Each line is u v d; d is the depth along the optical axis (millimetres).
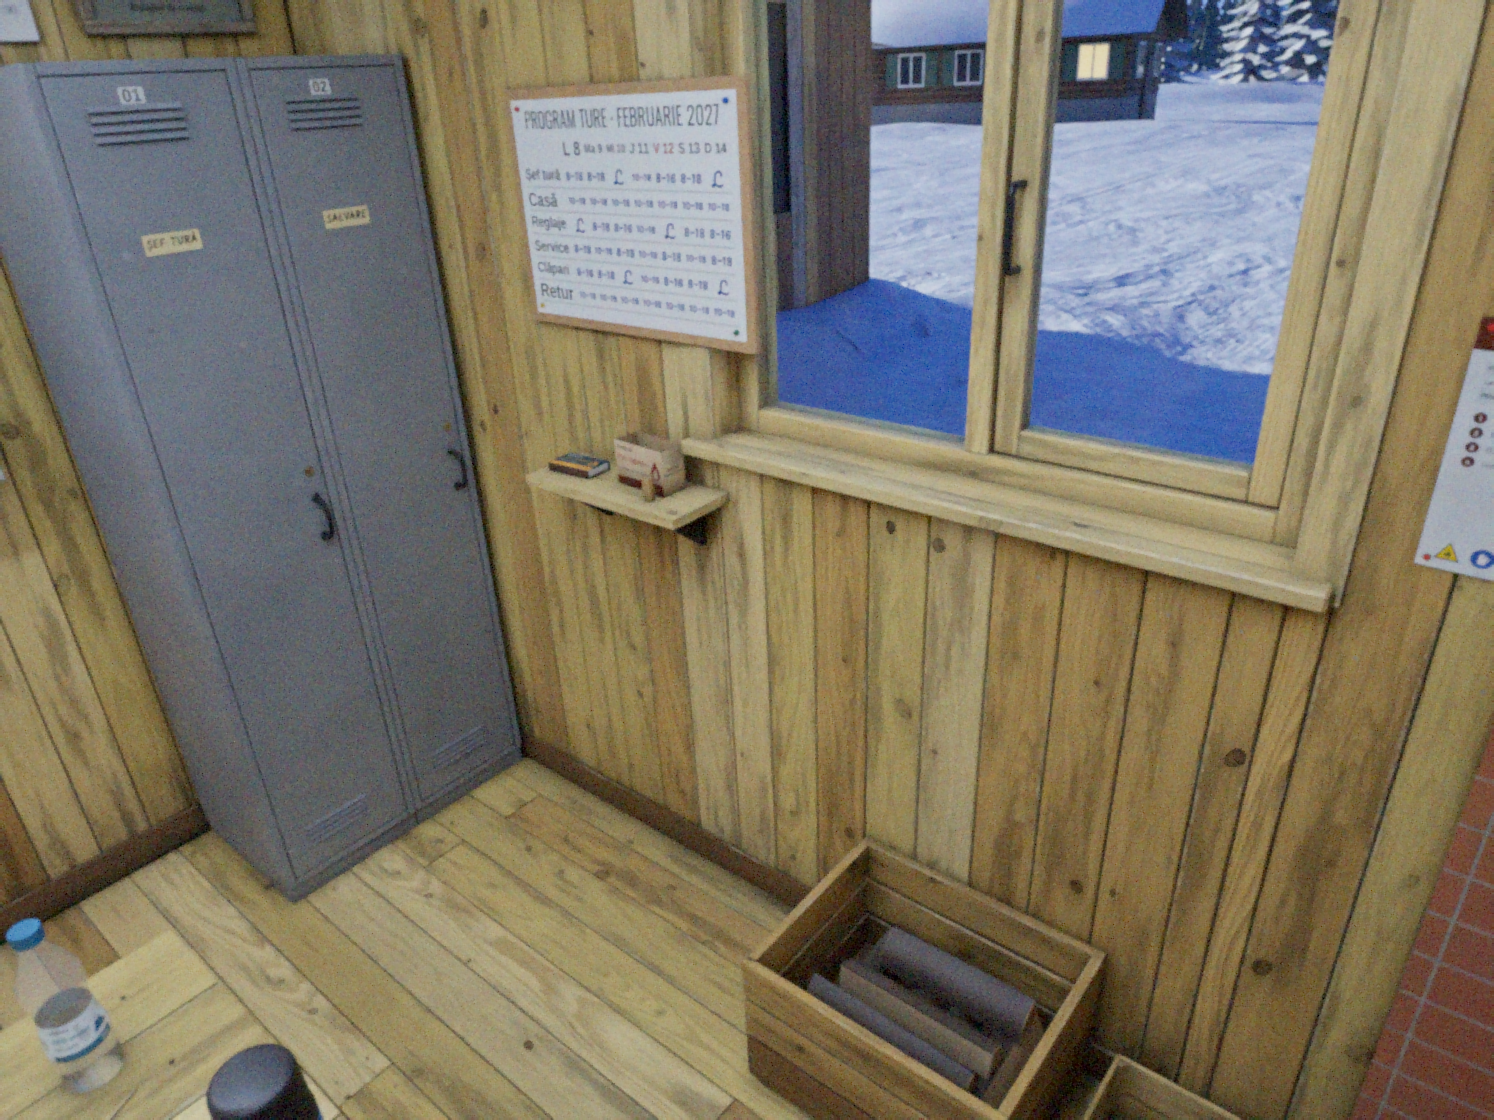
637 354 1907
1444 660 1189
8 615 2103
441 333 2237
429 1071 1901
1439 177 1015
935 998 1849
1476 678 1173
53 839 2286
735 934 2178
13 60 1872
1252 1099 1616
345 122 1943
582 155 1786
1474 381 1063
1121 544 1364
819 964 1939
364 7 2050
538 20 1752
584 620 2366
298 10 2204
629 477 1921
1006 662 1613
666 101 1618
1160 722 1471
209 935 2242
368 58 1948
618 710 2416
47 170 1610
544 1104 1828
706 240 1673
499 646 2607
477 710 2602
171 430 1837
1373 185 1121
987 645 1630
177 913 2308
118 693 2322
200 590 1959
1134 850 1586
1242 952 1527
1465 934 1268
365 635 2278
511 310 2108
